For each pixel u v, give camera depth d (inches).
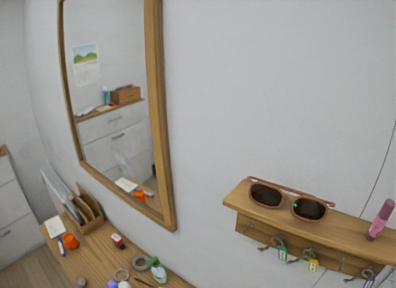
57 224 36.86
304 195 10.72
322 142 10.89
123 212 32.54
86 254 31.79
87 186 40.72
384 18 6.03
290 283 16.25
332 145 10.55
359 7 6.67
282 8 9.27
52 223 36.86
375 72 7.59
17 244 53.21
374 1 5.95
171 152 19.16
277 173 13.48
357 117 9.09
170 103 17.00
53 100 37.82
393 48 6.39
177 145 18.32
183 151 18.15
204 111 15.26
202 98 14.93
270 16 9.88
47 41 31.57
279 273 16.64
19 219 54.09
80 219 36.11
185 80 15.22
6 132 52.95
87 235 35.89
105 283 27.10
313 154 11.48
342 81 8.97
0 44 41.40
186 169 18.78
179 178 19.86
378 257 7.55
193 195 19.57
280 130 12.31
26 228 56.72
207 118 15.33
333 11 7.68
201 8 12.08
